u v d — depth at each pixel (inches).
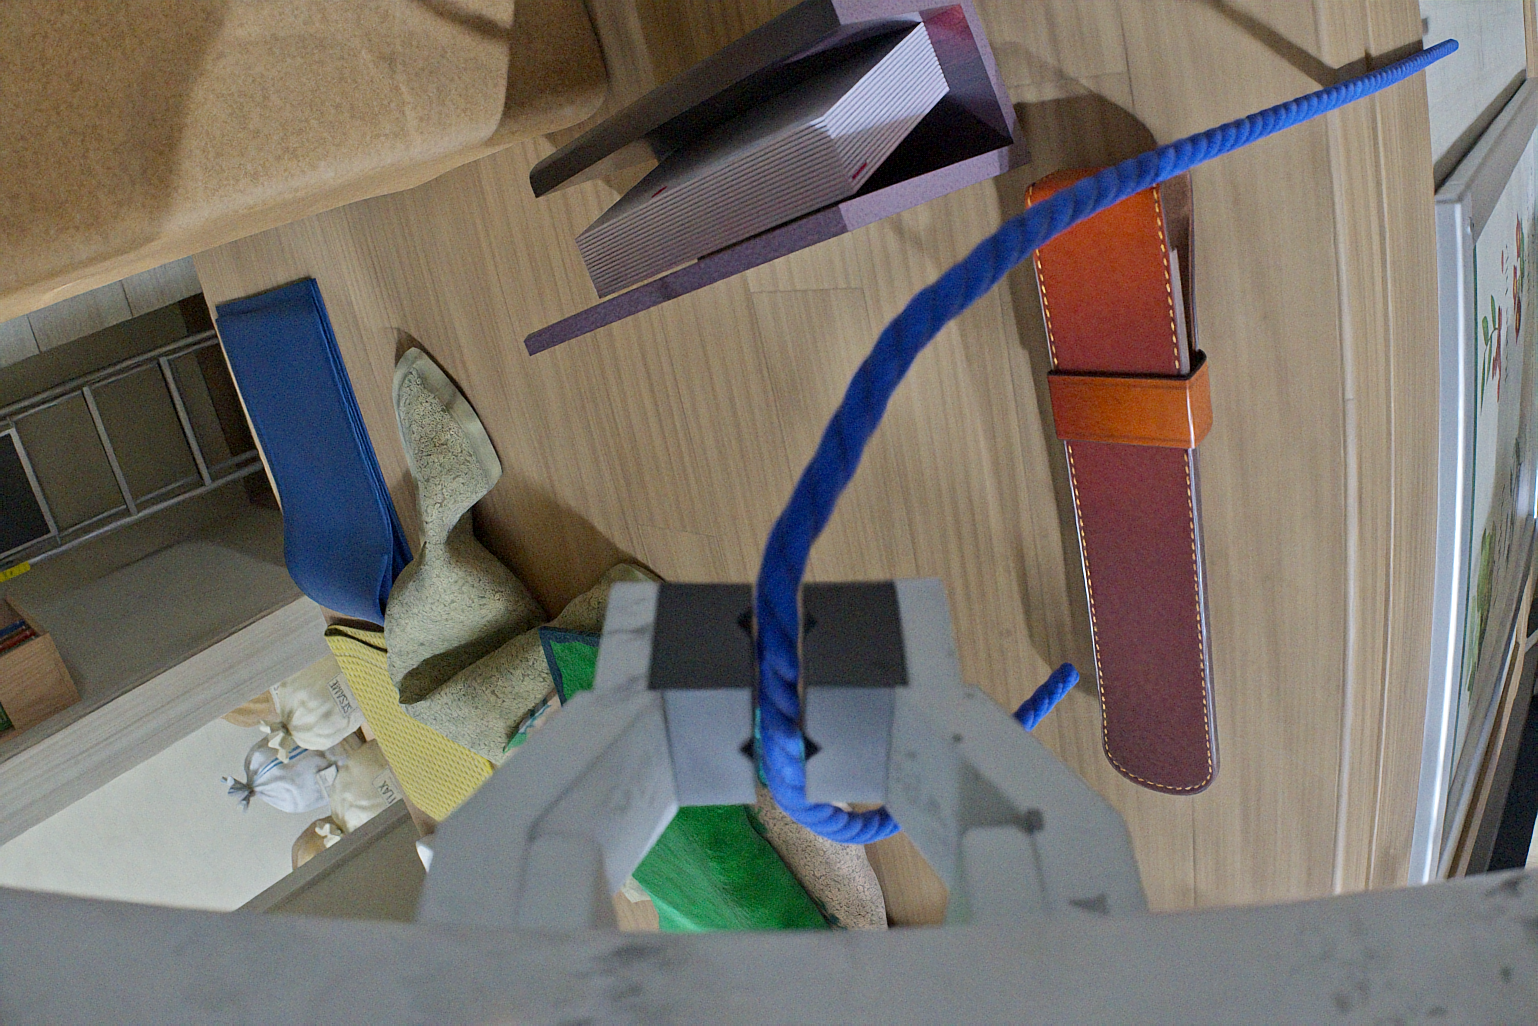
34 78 7.96
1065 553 11.47
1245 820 11.37
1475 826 24.83
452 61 11.08
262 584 98.90
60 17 8.02
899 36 9.54
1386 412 10.03
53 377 106.70
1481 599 18.54
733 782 4.24
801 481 4.17
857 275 11.66
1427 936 2.62
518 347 16.22
